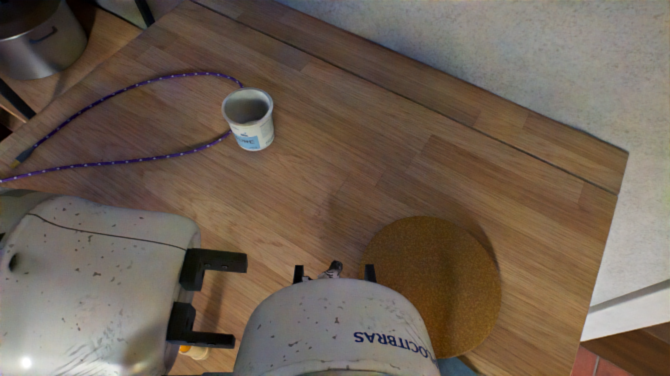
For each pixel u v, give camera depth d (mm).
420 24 588
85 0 1141
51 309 134
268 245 473
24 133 548
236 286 447
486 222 495
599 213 505
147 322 140
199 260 167
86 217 155
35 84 950
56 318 134
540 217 500
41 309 133
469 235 474
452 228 478
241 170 525
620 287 813
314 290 142
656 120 502
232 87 600
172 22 673
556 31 486
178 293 165
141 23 1063
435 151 548
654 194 591
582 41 478
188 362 405
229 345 157
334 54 642
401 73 624
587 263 470
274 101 588
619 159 550
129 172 519
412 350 124
